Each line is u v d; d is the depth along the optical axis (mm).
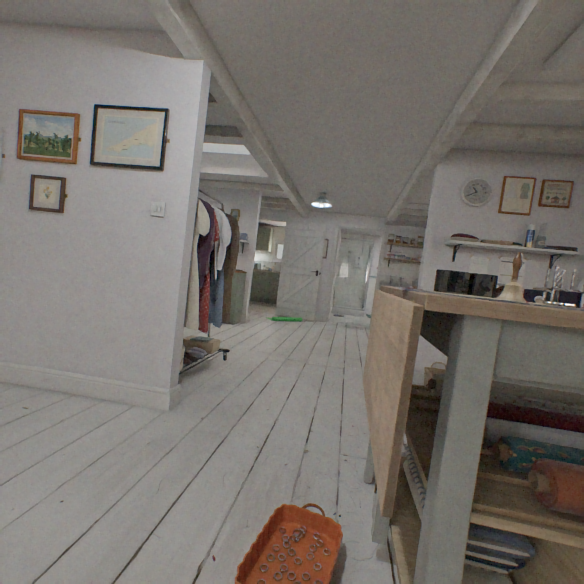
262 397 2331
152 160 1901
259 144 3011
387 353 878
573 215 2834
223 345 3712
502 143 2747
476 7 1492
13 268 2070
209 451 1578
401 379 646
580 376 638
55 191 1995
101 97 1940
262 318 6103
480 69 1809
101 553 991
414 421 1094
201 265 2310
